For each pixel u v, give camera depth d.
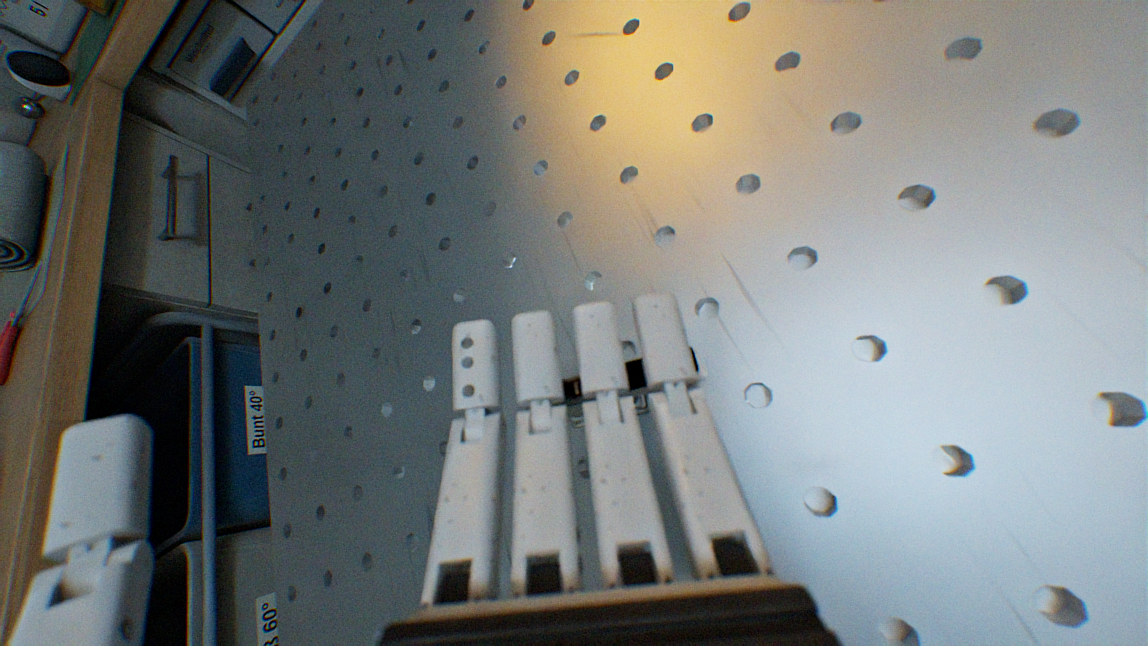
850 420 0.177
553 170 0.289
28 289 0.594
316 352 0.393
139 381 0.847
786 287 0.200
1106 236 0.150
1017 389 0.154
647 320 0.122
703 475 0.095
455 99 0.361
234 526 0.645
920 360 0.170
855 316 0.184
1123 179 0.151
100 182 0.647
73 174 0.645
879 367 0.176
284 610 0.342
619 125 0.268
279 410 0.406
